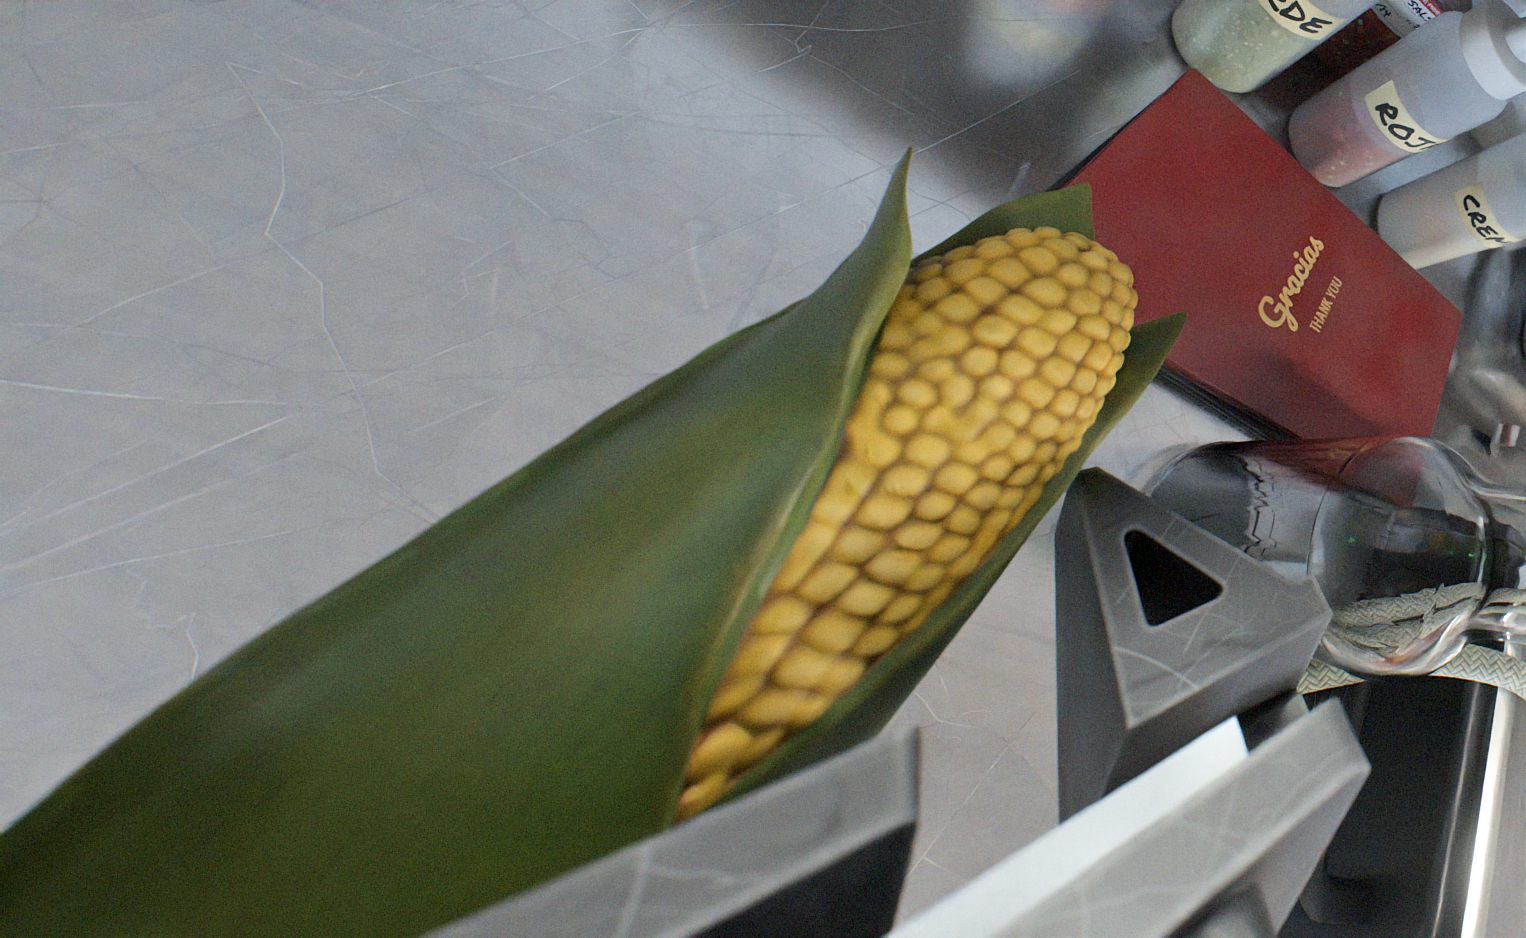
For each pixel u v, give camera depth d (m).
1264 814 0.051
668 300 0.147
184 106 0.111
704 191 0.157
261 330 0.110
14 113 0.100
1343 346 0.292
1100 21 0.263
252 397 0.108
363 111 0.124
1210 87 0.275
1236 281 0.255
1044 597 0.188
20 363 0.095
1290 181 0.297
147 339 0.103
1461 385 0.389
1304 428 0.260
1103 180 0.223
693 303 0.150
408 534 0.115
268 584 0.104
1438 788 0.201
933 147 0.200
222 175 0.111
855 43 0.192
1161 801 0.054
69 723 0.091
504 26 0.141
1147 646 0.079
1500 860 0.253
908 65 0.202
